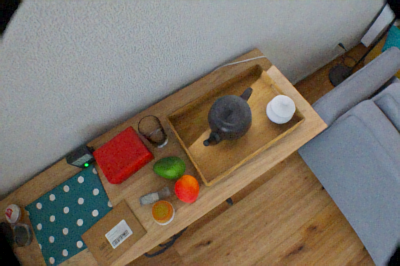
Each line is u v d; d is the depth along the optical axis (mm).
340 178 999
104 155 586
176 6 454
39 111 462
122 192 613
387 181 715
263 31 750
